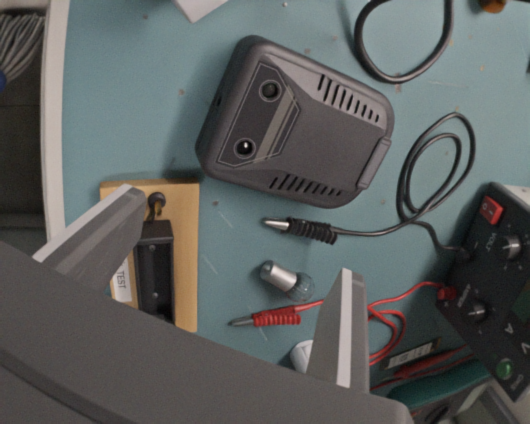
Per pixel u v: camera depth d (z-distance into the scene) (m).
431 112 0.298
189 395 0.064
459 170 0.335
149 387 0.063
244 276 0.318
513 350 0.299
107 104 0.228
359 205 0.319
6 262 0.072
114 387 0.060
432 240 0.365
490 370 0.320
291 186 0.256
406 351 0.441
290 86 0.223
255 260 0.314
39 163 1.053
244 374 0.071
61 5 0.194
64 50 0.206
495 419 0.572
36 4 0.852
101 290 0.122
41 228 1.070
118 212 0.120
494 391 0.604
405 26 0.259
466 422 0.698
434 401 0.462
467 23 0.270
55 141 0.230
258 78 0.218
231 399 0.066
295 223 0.297
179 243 0.275
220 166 0.236
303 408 0.068
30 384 0.056
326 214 0.313
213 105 0.239
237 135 0.230
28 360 0.057
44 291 0.070
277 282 0.309
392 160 0.308
